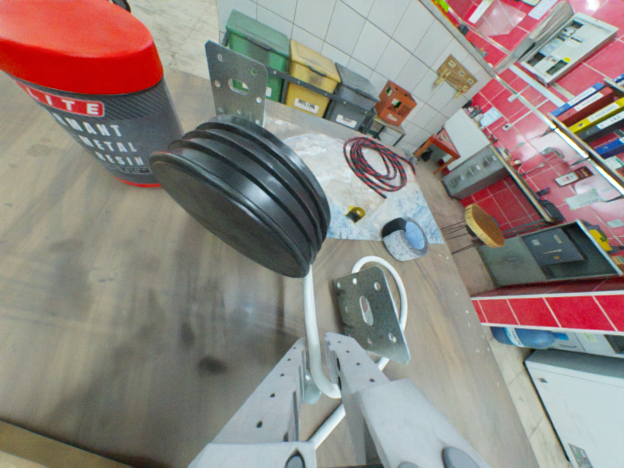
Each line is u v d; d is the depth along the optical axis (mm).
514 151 2063
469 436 157
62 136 127
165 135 112
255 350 121
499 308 1262
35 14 61
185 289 120
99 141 93
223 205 59
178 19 1739
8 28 55
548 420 1385
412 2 941
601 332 841
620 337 1227
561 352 1567
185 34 1664
